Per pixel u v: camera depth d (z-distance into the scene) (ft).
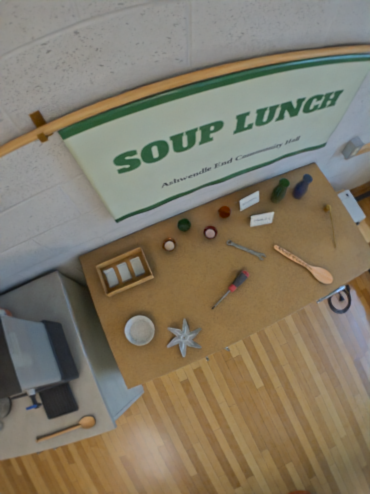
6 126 1.579
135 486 5.140
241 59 1.946
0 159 1.788
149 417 5.715
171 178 2.923
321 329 6.372
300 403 5.813
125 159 2.334
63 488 5.007
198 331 3.536
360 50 2.034
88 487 5.067
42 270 3.718
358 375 5.985
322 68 2.175
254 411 5.773
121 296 3.672
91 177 2.341
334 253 3.888
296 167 4.325
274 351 6.218
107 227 3.505
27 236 2.835
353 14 1.757
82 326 3.905
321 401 5.812
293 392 5.902
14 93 1.404
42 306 3.602
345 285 6.720
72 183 2.456
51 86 1.503
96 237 3.607
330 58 2.082
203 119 2.275
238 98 2.185
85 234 3.405
